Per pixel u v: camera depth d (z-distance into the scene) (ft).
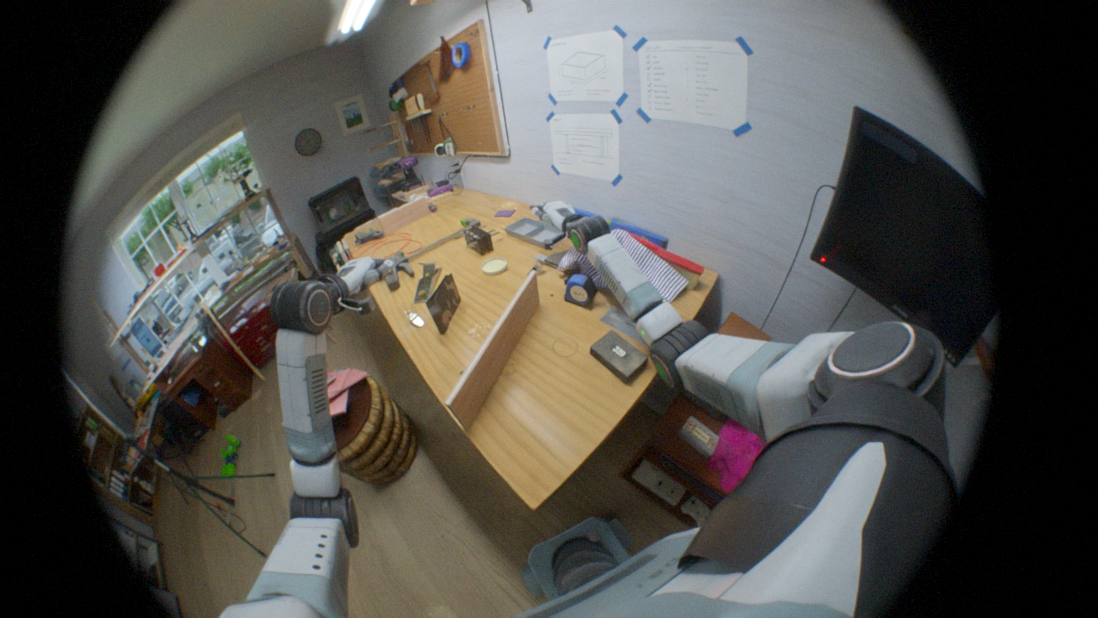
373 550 2.637
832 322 1.330
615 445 3.724
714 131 1.476
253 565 1.735
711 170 1.692
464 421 1.356
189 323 3.376
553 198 3.322
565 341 1.809
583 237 1.714
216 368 3.836
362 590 2.087
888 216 0.553
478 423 1.438
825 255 1.076
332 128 5.473
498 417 1.455
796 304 1.594
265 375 5.490
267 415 4.477
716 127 1.443
